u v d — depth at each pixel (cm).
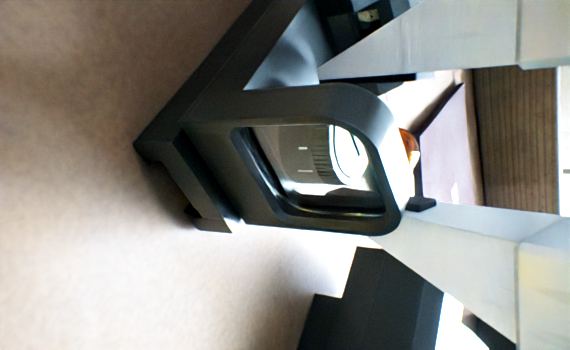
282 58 13.4
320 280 21.0
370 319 18.7
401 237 12.6
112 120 12.1
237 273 16.2
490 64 10.0
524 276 9.8
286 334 18.8
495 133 44.2
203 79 13.6
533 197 45.4
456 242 11.3
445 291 11.8
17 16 10.3
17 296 10.4
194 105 12.3
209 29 14.9
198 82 13.6
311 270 20.3
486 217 11.9
